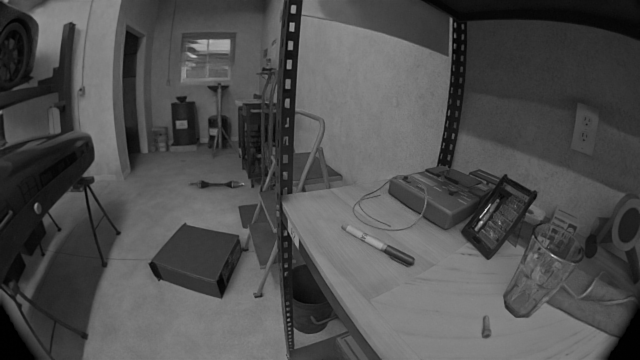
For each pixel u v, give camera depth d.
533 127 0.416
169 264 0.956
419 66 0.796
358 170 1.249
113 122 1.865
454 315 0.180
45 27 0.833
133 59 2.624
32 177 0.337
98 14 1.346
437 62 0.713
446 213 0.349
